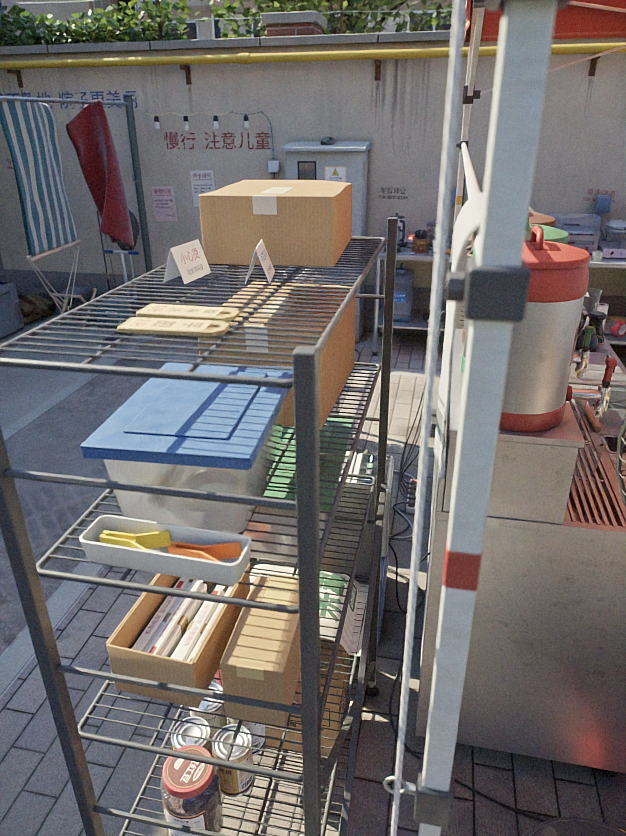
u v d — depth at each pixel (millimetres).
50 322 802
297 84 4694
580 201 4632
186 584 1177
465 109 2940
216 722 1266
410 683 2038
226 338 741
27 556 779
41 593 814
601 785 1722
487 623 1516
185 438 832
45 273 5832
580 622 1457
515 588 1454
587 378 2094
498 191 419
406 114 4627
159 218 5371
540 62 383
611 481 1520
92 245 5613
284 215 1058
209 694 818
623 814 1650
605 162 4490
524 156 407
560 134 4474
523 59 384
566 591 1428
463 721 1676
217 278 1015
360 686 1415
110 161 4529
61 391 4265
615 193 4561
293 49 4599
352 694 1836
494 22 2812
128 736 1870
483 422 493
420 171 4775
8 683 2047
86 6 6844
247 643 955
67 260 5730
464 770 1765
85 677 2070
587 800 1684
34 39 5142
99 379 4466
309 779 837
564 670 1528
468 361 475
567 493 1327
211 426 855
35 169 3808
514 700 1605
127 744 933
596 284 4858
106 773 1765
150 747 927
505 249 434
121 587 787
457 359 1708
